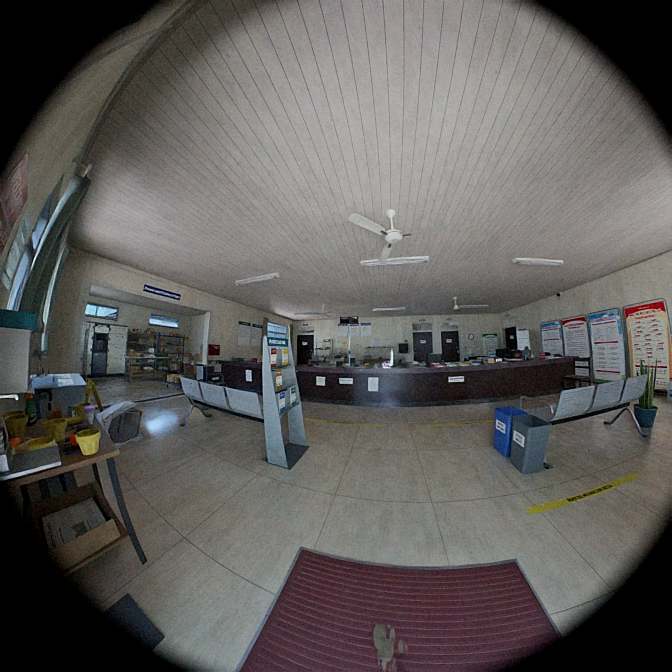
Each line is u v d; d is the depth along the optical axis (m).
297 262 2.960
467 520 0.714
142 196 1.018
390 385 3.434
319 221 1.924
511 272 2.879
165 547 0.404
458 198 1.414
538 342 4.510
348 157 1.102
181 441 1.504
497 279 3.317
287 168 1.171
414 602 0.322
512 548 0.431
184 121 0.588
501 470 1.083
